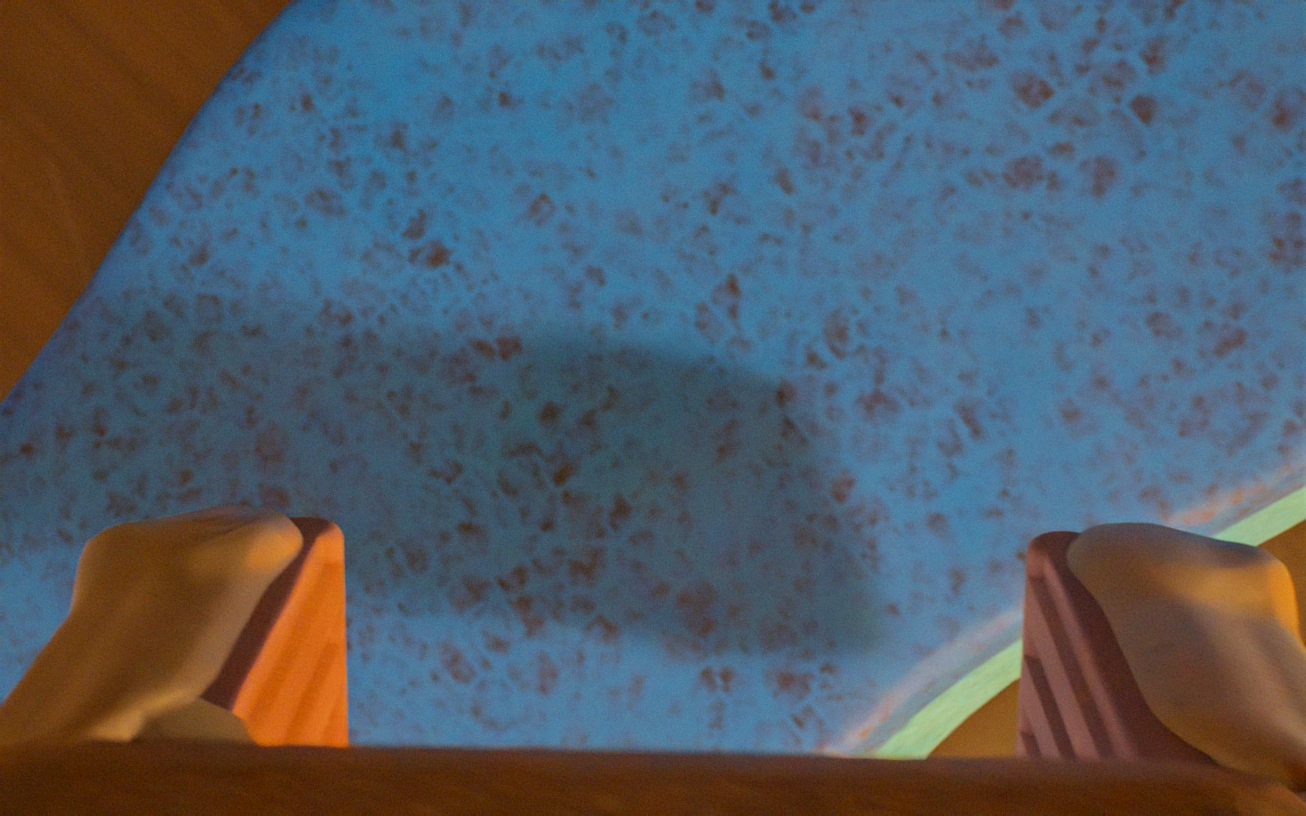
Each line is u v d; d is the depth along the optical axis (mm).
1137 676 122
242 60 185
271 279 182
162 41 218
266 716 121
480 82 179
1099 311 164
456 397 177
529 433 175
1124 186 165
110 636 125
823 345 169
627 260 174
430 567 176
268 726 121
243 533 135
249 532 136
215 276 183
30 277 219
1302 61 162
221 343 183
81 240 218
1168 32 165
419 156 180
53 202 220
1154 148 164
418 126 180
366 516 178
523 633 173
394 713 175
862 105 170
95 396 185
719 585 170
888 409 168
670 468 171
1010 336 166
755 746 168
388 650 176
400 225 180
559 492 174
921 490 166
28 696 119
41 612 184
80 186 219
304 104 183
